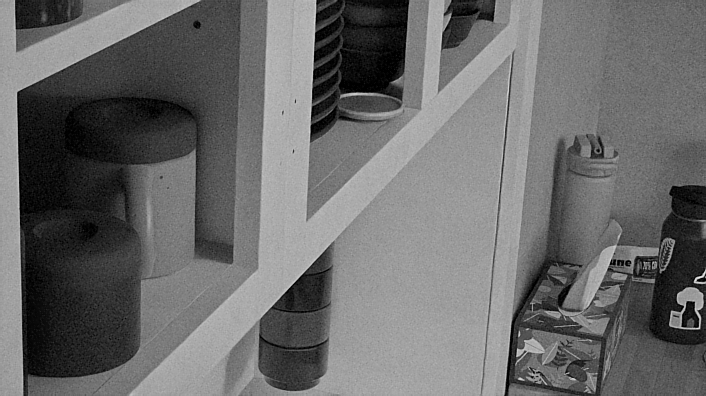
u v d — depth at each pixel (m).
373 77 1.400
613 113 2.560
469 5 1.558
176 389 0.904
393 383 1.938
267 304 1.041
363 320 1.923
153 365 0.873
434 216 1.848
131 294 0.863
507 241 1.836
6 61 0.655
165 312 0.941
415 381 1.927
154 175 0.963
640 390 2.041
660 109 2.533
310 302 1.812
